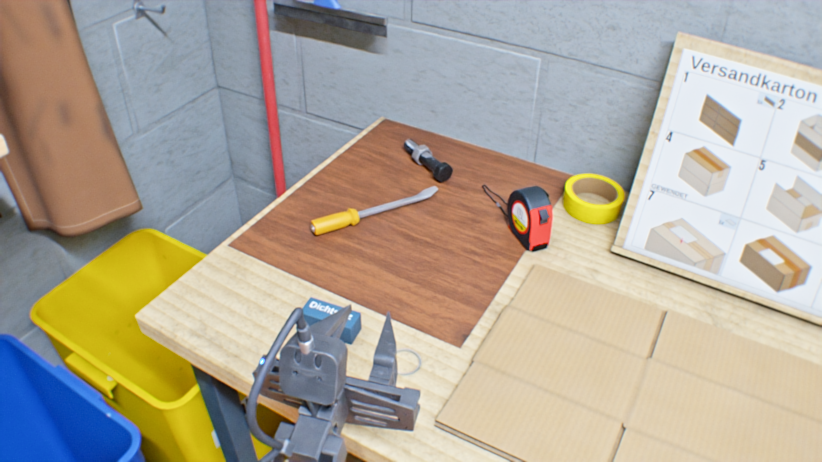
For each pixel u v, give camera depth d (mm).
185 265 1297
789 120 777
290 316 432
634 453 633
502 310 813
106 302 1279
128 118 1228
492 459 640
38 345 1190
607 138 1003
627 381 710
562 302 814
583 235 935
